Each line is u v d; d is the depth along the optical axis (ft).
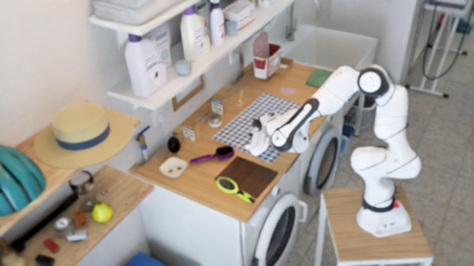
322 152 8.400
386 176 5.740
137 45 5.515
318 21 12.296
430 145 11.676
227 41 7.125
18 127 5.075
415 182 10.636
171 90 6.038
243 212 6.183
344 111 9.882
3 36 4.606
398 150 5.539
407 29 12.067
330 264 8.935
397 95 5.427
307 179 8.396
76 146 4.905
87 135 4.878
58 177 4.662
